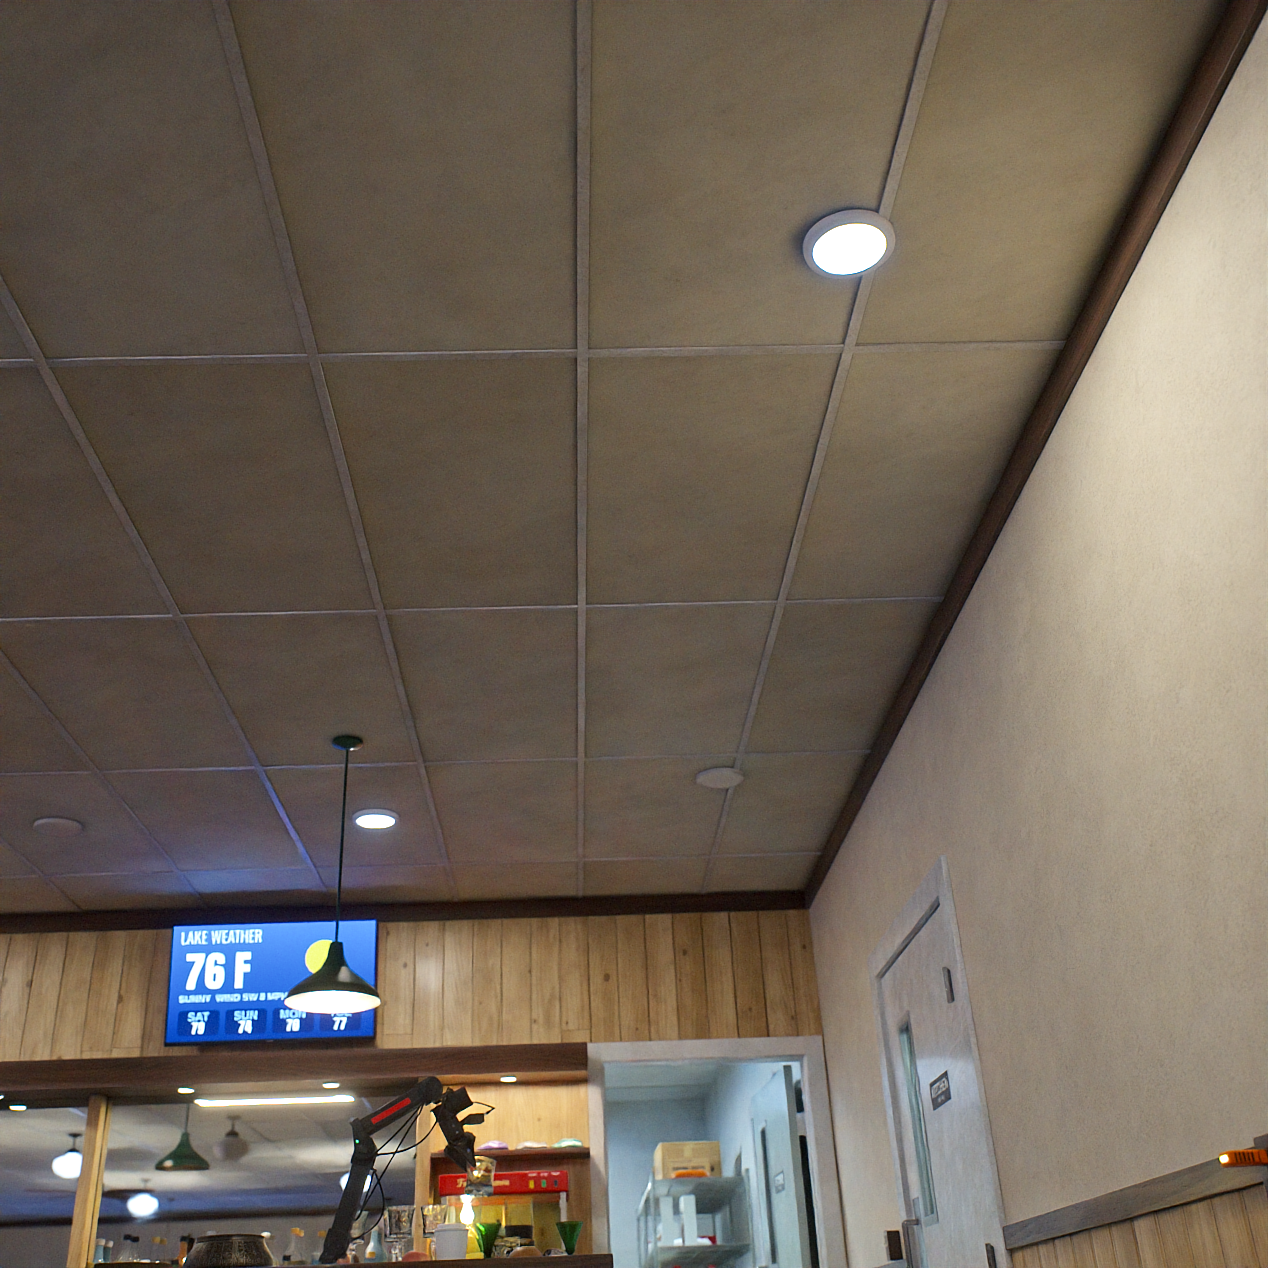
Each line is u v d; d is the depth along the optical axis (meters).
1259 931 2.410
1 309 2.982
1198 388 2.589
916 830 4.748
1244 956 2.465
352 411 3.343
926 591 4.242
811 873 6.691
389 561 3.969
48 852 6.035
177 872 6.314
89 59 2.427
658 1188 8.968
